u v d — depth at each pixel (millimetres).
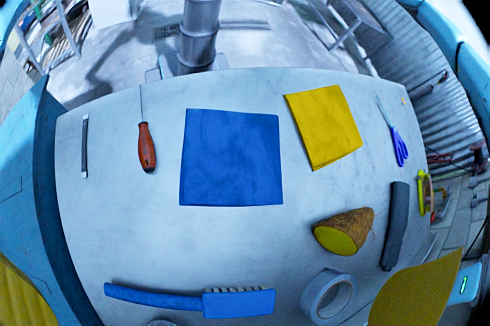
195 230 303
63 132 276
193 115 321
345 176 366
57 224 293
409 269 141
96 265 259
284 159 346
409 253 394
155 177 304
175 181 309
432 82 820
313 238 336
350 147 371
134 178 297
